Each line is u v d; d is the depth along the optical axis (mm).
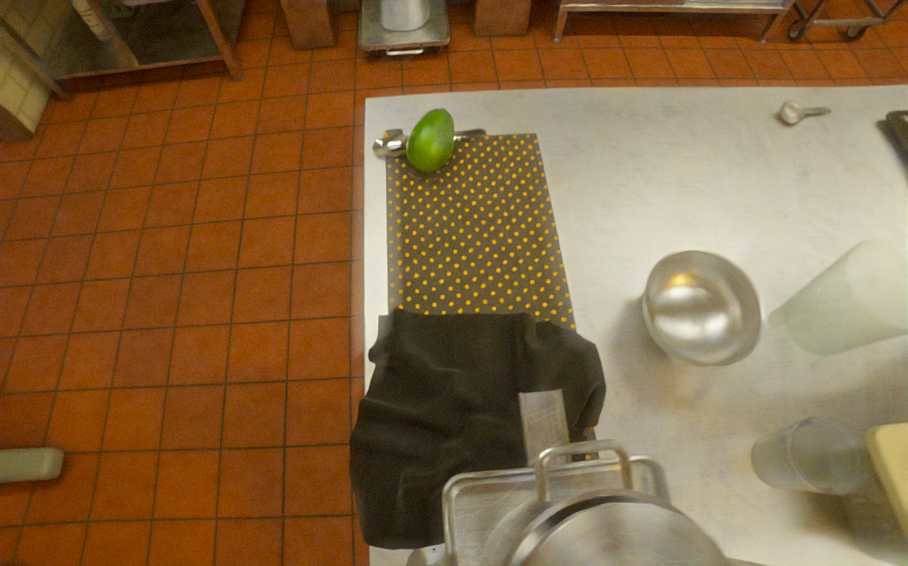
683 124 804
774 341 640
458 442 568
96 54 1962
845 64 2124
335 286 1638
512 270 685
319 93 2012
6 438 1413
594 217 724
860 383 612
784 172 763
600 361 608
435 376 604
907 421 590
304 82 2042
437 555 528
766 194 744
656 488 427
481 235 710
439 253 697
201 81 2062
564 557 254
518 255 696
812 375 618
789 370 622
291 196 1791
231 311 1600
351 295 1624
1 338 1555
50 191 1820
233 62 1961
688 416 599
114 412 1452
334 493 1363
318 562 1283
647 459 424
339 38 2162
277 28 2203
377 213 727
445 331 646
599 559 253
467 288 674
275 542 1303
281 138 1910
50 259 1687
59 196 1809
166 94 2033
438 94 828
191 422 1444
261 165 1854
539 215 724
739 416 597
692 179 755
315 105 1983
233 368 1518
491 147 777
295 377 1507
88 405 1460
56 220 1760
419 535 532
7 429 1425
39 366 1514
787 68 2105
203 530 1312
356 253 1689
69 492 1348
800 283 677
